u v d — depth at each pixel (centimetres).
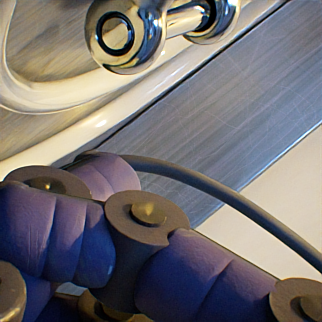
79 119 29.5
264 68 39.4
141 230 9.0
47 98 20.4
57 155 27.8
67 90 21.9
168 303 8.8
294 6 40.4
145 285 8.9
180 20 20.3
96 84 23.5
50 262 8.9
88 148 36.5
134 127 37.9
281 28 40.0
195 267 8.8
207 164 38.0
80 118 29.5
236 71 39.2
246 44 39.6
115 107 30.1
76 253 8.9
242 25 32.1
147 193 9.7
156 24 18.0
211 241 9.2
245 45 39.6
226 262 8.9
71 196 9.4
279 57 39.7
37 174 10.6
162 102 38.4
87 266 9.0
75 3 18.1
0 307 8.2
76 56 22.0
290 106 39.2
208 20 22.0
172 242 9.0
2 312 8.2
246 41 39.6
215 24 22.2
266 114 38.9
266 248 39.6
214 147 38.2
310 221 40.2
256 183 40.2
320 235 40.1
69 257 8.9
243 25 32.1
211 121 38.5
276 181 40.4
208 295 8.6
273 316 8.3
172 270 8.8
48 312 9.8
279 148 38.7
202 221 37.5
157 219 9.2
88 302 10.0
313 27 40.3
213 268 8.8
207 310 8.6
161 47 18.4
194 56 31.7
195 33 22.6
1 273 8.7
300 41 40.0
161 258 8.9
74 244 8.9
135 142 37.8
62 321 9.8
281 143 38.7
